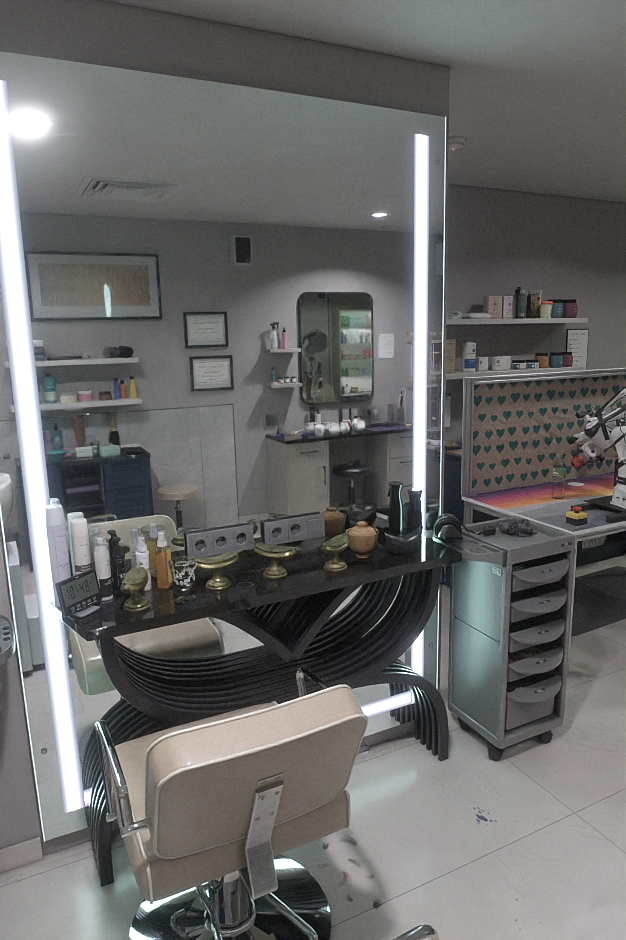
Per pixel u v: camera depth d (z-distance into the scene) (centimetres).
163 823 133.7
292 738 133.4
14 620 192.6
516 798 234.4
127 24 181.2
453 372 421.2
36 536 191.3
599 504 330.8
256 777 135.4
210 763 126.3
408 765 254.3
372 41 207.6
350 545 226.9
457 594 263.0
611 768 248.9
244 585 205.3
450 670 272.5
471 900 192.3
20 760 203.6
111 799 165.2
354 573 213.4
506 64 227.7
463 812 228.3
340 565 215.9
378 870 204.2
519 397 375.7
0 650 169.6
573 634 359.4
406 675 240.3
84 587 187.9
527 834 217.3
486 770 250.1
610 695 298.9
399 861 207.6
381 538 233.4
